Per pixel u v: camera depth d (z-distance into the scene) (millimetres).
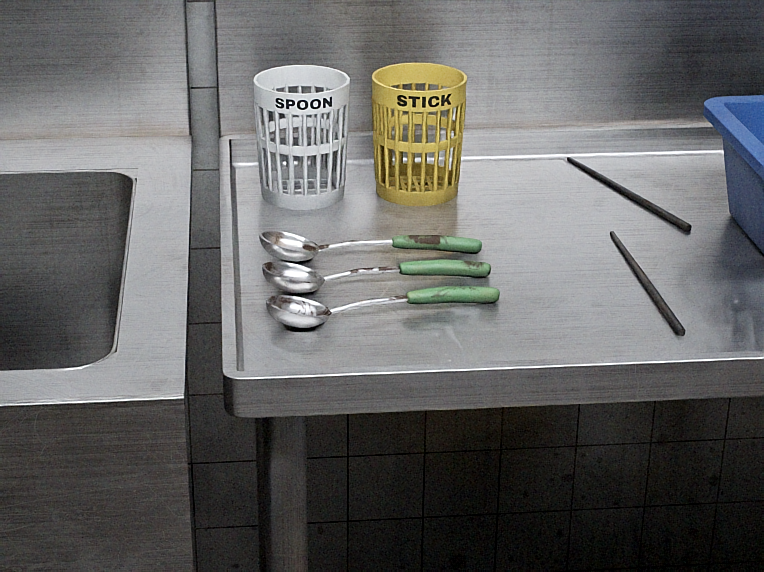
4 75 1664
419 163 1694
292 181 1595
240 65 1687
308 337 1345
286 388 1215
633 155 1766
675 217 1583
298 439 1278
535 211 1613
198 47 1702
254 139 1713
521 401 1243
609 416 1968
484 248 1524
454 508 2005
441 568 2044
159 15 1653
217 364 1876
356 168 1722
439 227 1571
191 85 1720
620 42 1721
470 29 1696
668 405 1970
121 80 1680
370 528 2005
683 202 1640
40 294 1666
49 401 1174
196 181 1770
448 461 1972
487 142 1744
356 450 1951
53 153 1659
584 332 1359
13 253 1643
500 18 1694
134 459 1201
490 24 1696
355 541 2011
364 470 1965
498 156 1751
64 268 1656
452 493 1994
